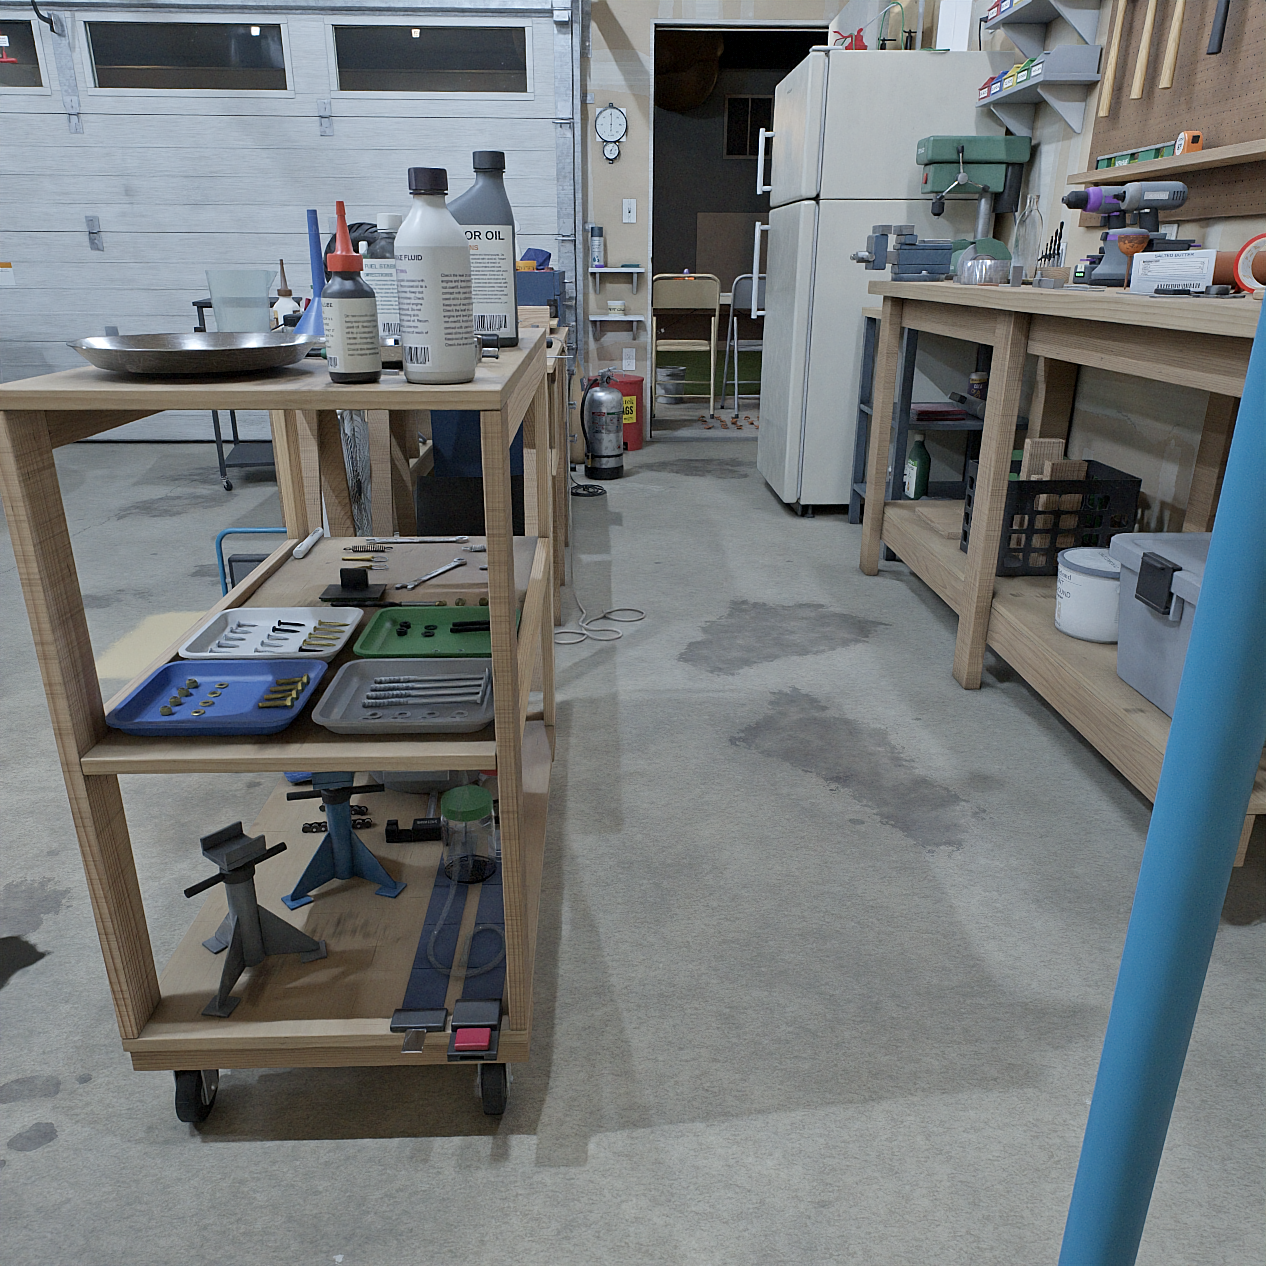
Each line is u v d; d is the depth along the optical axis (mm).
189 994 1149
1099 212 2451
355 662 1139
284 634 1278
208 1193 1087
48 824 1795
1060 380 3030
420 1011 1110
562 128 5021
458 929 1257
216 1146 1145
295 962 1201
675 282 6272
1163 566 1619
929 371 3744
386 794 1578
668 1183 1099
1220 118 2311
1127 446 2761
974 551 2296
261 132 4992
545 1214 1064
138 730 998
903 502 3210
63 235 5131
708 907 1568
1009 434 2159
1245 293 1770
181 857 1696
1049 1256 1022
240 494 4325
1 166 5013
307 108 4961
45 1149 1141
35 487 895
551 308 3168
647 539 3644
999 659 2550
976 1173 1113
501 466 877
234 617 1309
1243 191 2231
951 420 3304
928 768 2000
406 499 3422
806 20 4937
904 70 3391
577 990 1389
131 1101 1206
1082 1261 135
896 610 2907
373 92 4941
